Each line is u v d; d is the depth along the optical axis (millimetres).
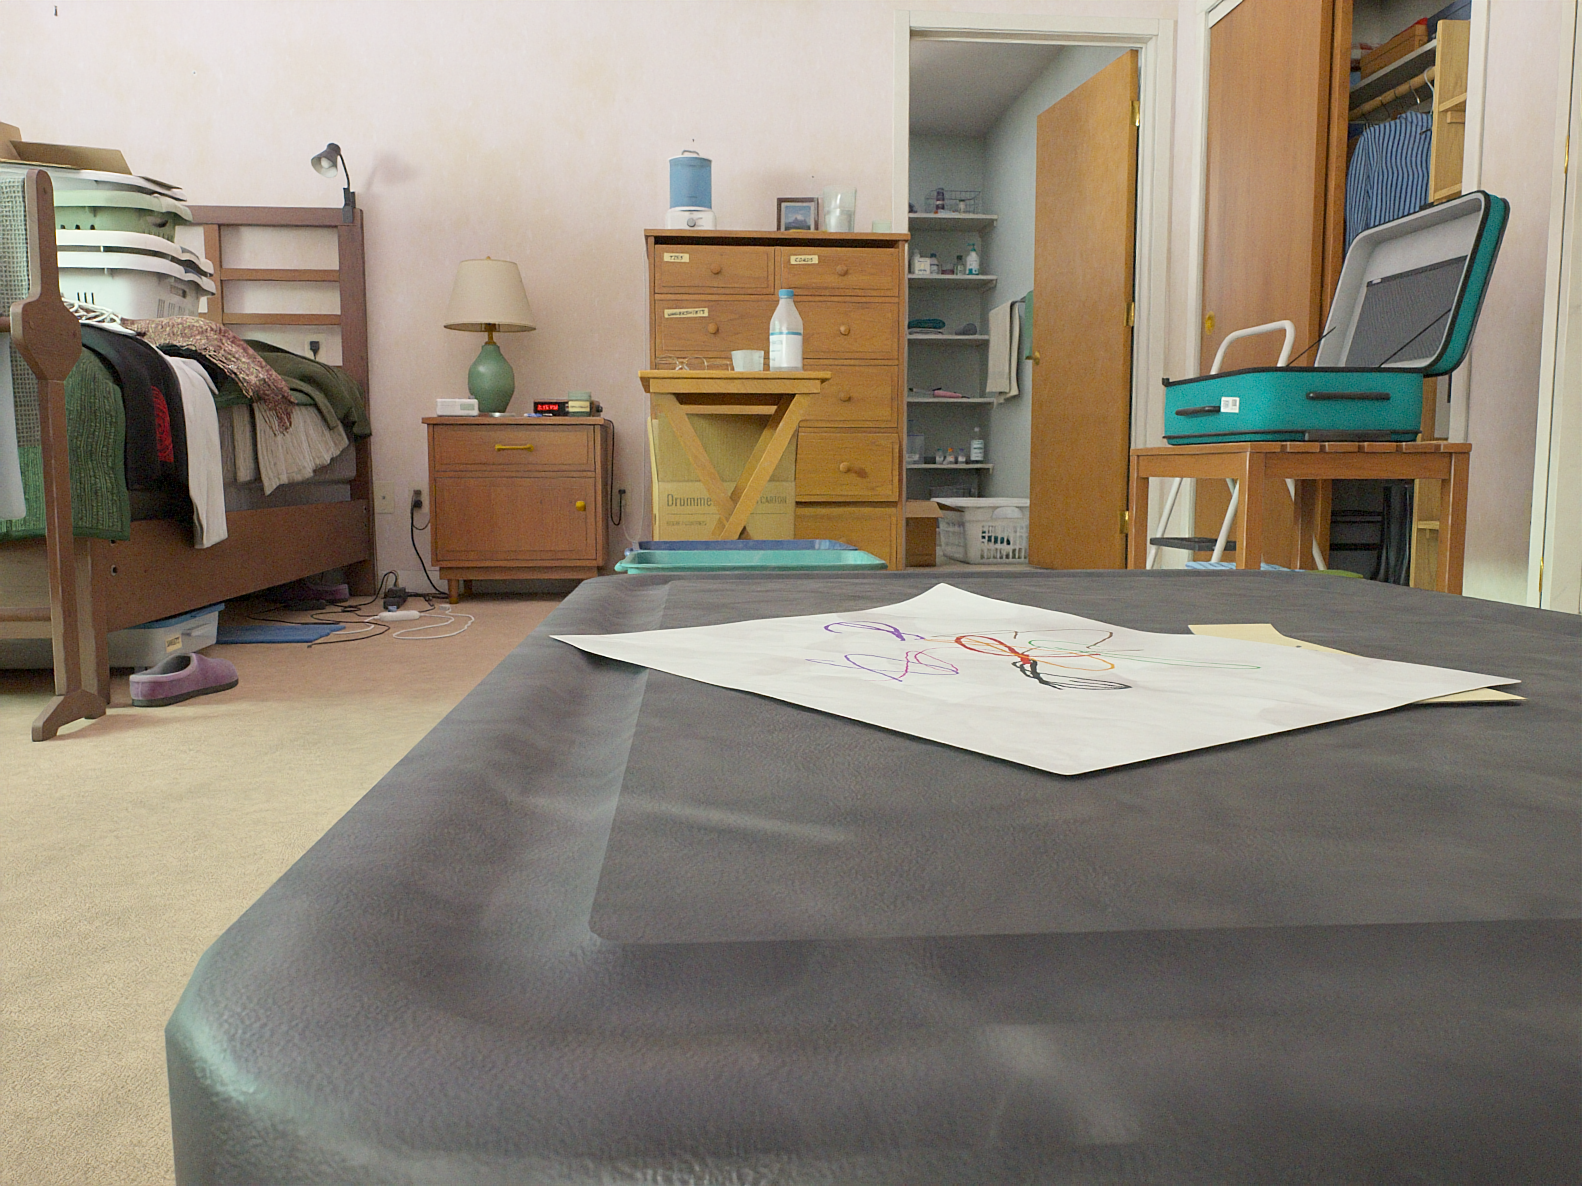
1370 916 193
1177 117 4531
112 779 1791
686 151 4106
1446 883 209
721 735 325
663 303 3988
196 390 2780
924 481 7553
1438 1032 152
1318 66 3562
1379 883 209
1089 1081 139
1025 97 6480
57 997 1051
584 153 4376
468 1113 132
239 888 1325
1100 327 4923
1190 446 2548
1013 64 6069
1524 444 2694
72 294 3199
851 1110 133
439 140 4328
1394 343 2597
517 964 185
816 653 466
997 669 422
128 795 1703
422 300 4376
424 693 2479
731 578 812
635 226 4417
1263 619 576
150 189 3343
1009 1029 152
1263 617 584
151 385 2485
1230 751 306
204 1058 150
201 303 4309
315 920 189
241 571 3091
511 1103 135
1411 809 254
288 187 4298
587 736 343
